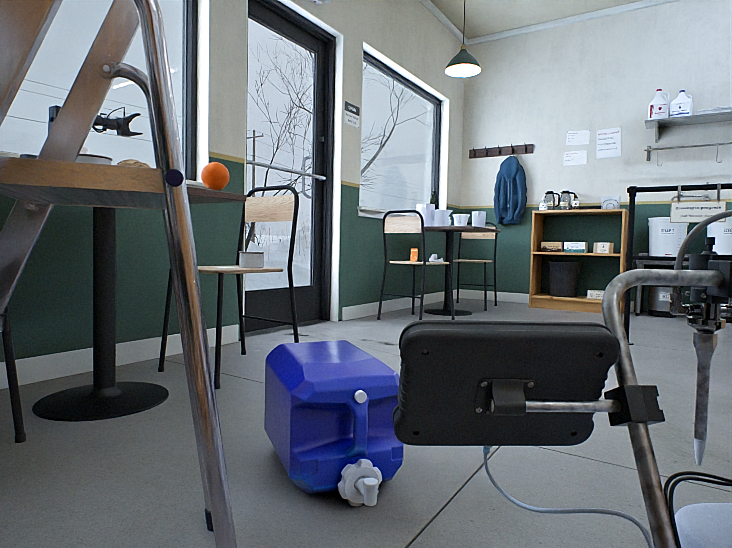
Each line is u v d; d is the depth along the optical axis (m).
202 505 1.036
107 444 1.337
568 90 4.902
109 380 1.686
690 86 4.352
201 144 2.586
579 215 4.864
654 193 4.522
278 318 3.260
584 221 4.841
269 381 1.268
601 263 4.767
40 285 1.914
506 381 0.643
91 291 2.082
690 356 2.660
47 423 1.480
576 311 4.556
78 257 2.031
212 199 1.725
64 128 0.838
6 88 0.475
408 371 0.636
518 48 5.159
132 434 1.410
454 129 5.314
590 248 4.817
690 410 1.739
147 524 0.962
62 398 1.671
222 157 2.645
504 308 4.665
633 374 0.657
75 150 0.846
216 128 2.603
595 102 4.772
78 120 0.846
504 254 5.293
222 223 2.664
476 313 4.254
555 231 4.991
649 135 4.532
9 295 0.822
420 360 0.626
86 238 2.055
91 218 2.069
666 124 4.360
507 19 4.935
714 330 0.775
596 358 0.634
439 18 4.819
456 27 5.138
